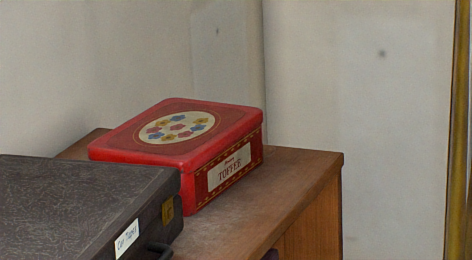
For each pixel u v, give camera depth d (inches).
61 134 68.23
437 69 89.72
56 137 67.77
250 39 91.94
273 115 96.04
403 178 93.47
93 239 48.80
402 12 89.39
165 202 53.81
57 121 67.72
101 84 71.88
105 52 71.98
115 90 73.50
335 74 92.95
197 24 83.21
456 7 80.87
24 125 64.69
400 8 89.35
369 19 90.54
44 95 66.25
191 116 62.96
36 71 65.30
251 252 54.33
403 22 89.60
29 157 57.61
